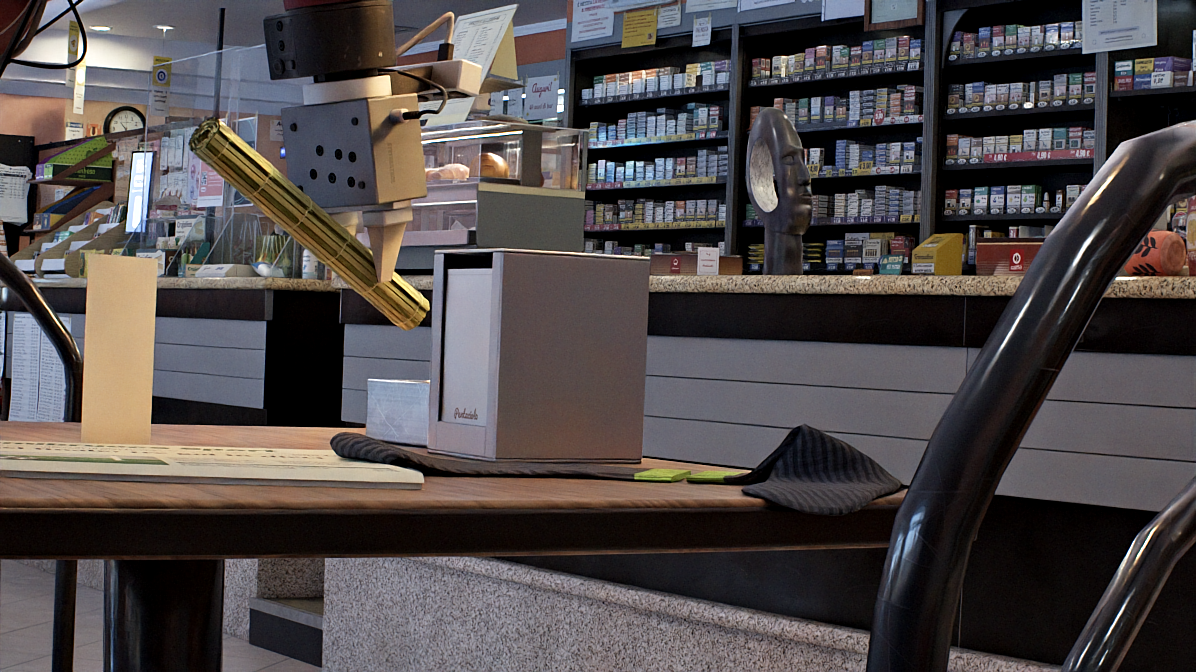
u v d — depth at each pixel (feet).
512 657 17.572
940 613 1.735
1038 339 1.791
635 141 29.516
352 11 5.506
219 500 3.399
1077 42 22.942
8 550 3.205
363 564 19.641
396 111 5.536
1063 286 1.812
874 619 1.753
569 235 19.152
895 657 1.736
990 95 24.054
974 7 24.106
